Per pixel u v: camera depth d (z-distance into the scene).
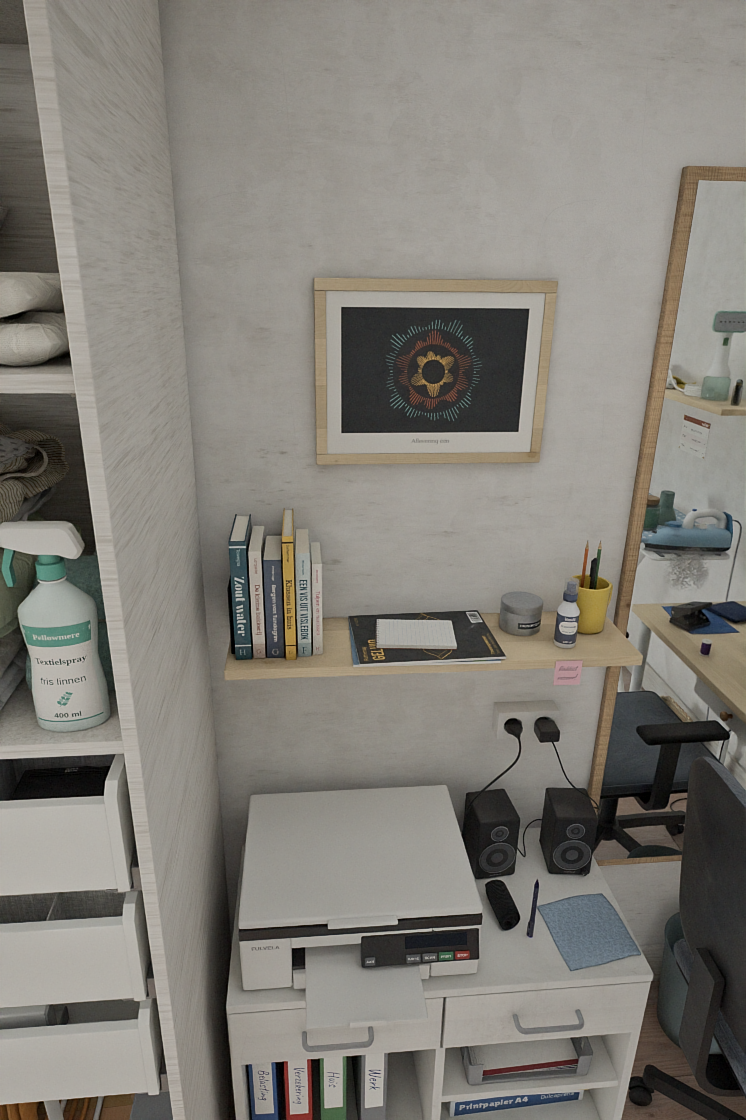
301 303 1.230
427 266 1.227
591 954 1.356
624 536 1.446
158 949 0.939
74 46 0.638
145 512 0.885
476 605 1.473
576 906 1.460
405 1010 1.190
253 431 1.302
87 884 0.900
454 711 1.562
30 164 1.096
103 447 0.703
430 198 1.189
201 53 1.088
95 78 0.704
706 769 1.215
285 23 1.084
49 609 0.791
